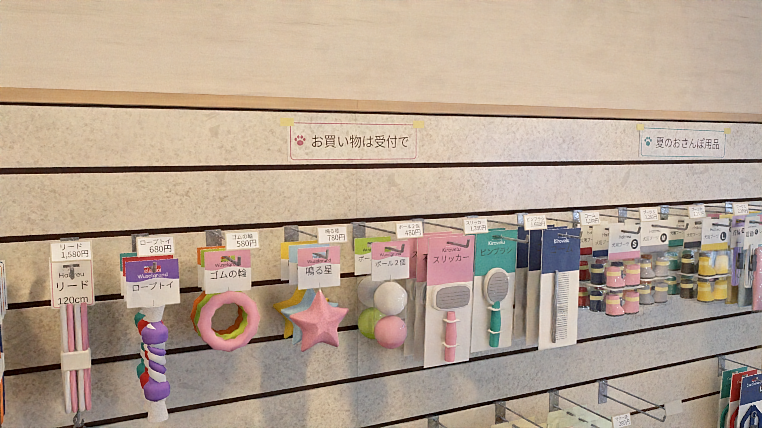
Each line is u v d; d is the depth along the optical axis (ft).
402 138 4.003
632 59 4.890
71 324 3.024
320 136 3.767
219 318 3.602
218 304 3.228
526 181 4.457
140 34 3.371
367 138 3.899
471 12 4.237
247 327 3.320
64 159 3.199
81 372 3.058
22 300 3.169
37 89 3.100
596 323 4.852
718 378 5.523
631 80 4.903
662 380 5.219
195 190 3.488
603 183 4.768
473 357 4.447
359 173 3.902
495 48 4.342
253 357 3.706
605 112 4.685
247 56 3.623
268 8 3.652
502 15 4.345
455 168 4.197
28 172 3.181
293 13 3.718
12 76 3.135
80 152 3.228
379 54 3.974
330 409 3.946
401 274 3.601
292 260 3.439
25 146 3.121
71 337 3.028
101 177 3.279
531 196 4.486
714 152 5.259
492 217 4.356
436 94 4.173
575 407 4.626
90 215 3.271
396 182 4.017
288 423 3.833
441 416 4.307
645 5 4.903
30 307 3.233
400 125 3.989
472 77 4.282
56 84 3.221
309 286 3.338
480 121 4.252
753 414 5.281
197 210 3.501
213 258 3.226
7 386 3.171
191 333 3.541
